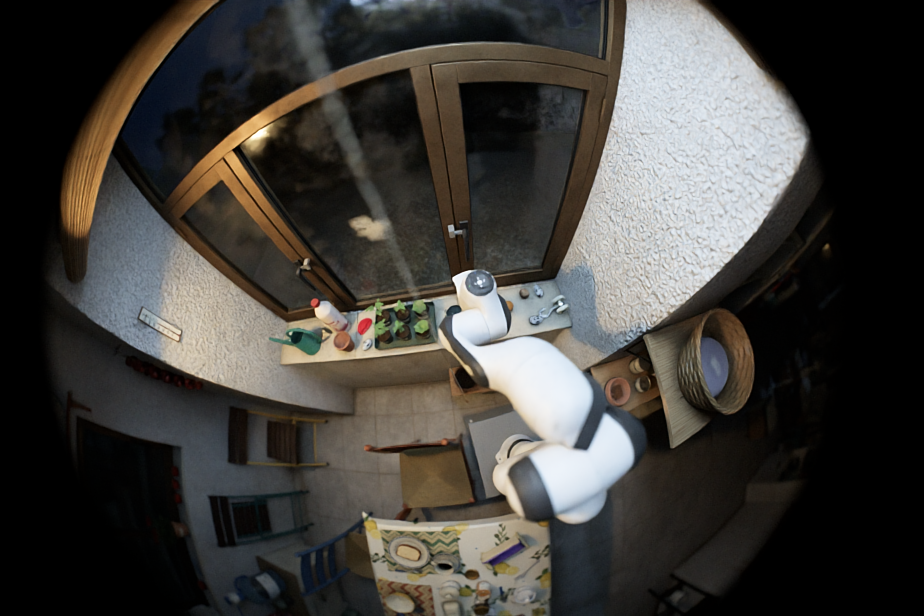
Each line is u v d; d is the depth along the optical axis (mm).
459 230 716
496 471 476
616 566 655
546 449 245
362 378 1509
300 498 1346
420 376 1563
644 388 675
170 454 502
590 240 684
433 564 560
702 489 707
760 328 1128
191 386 529
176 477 443
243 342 806
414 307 982
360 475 1465
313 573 710
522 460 247
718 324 357
